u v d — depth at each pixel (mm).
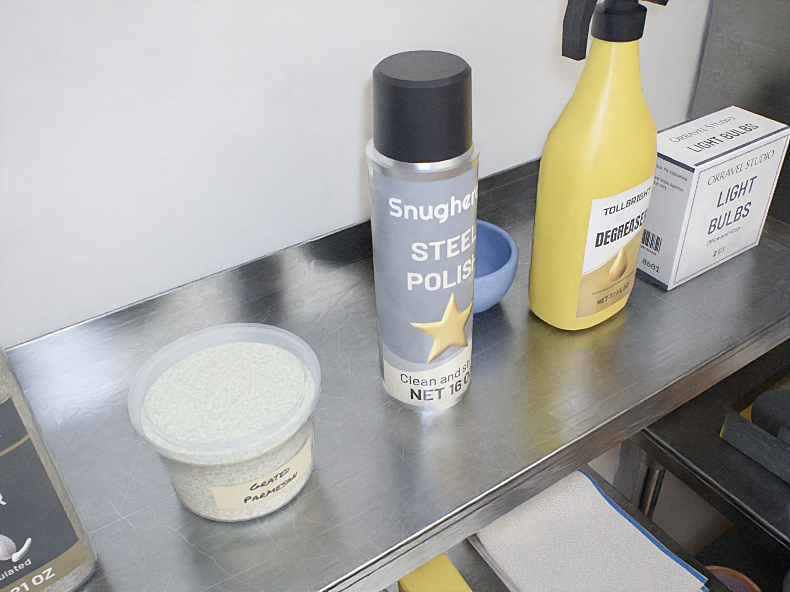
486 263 646
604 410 525
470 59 664
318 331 607
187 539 449
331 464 493
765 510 984
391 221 444
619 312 614
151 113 527
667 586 903
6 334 547
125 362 583
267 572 429
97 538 452
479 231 643
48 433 524
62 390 559
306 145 612
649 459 1172
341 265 678
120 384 563
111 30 485
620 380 549
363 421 524
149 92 519
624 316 610
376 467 490
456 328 494
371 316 621
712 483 1029
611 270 567
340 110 614
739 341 582
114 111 512
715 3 802
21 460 358
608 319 607
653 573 921
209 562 436
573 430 511
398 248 452
